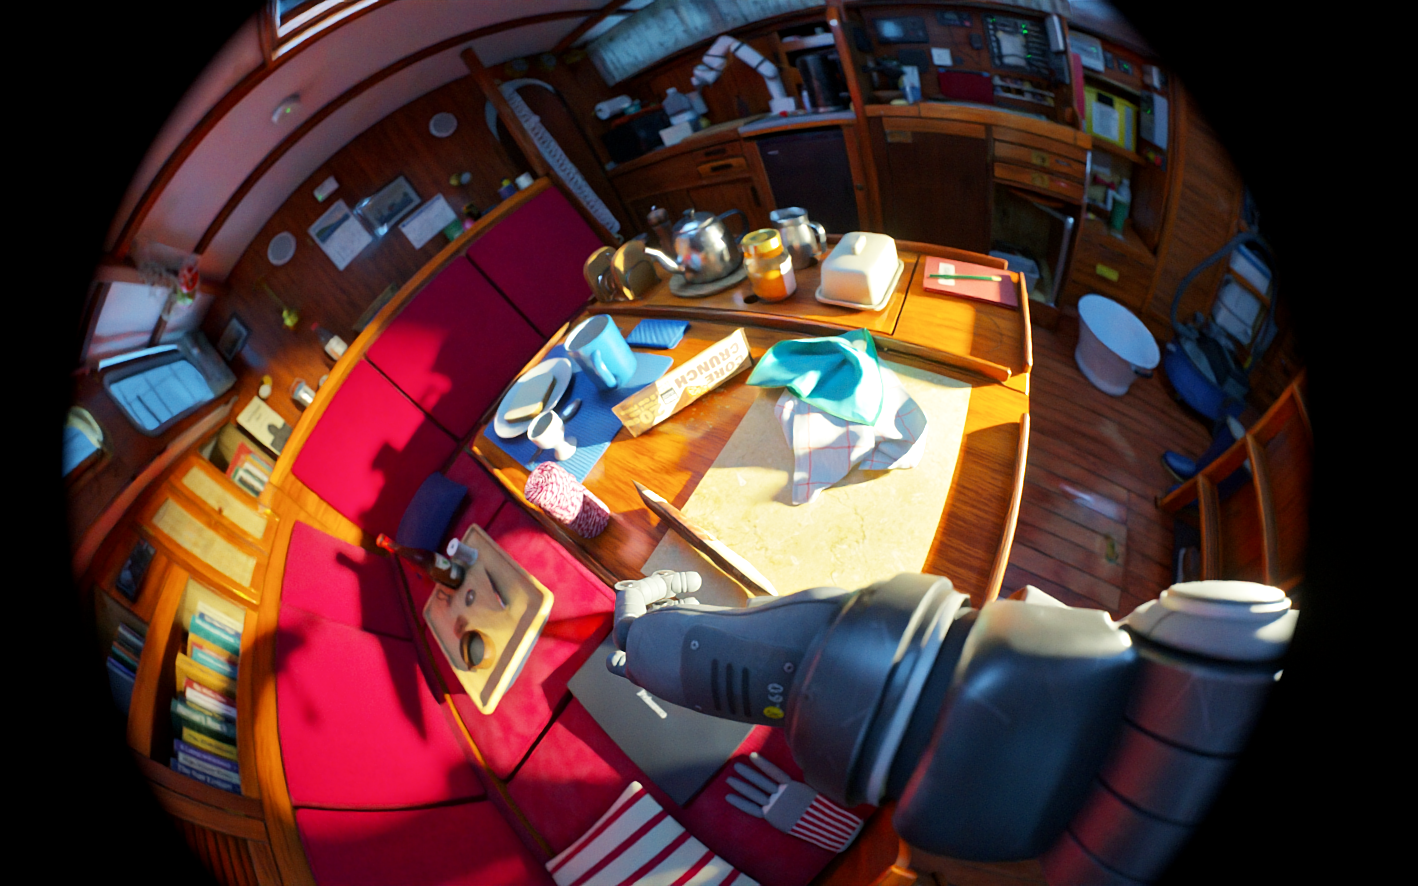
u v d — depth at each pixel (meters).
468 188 1.240
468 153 1.132
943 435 0.298
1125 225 0.522
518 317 1.365
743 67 1.162
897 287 0.435
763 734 0.451
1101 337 0.779
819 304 0.474
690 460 0.409
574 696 0.597
